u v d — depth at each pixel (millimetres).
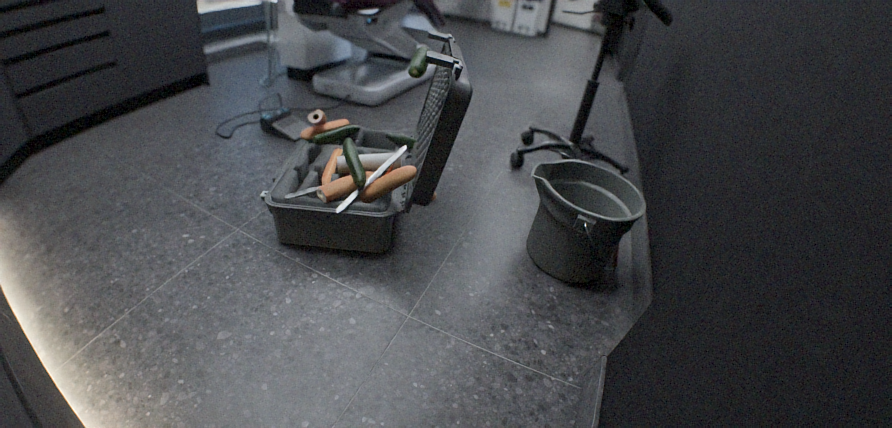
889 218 148
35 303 687
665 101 1258
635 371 503
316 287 882
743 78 622
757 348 252
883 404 112
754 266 301
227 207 1104
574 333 827
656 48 1671
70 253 845
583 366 751
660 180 1065
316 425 604
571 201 1097
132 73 1576
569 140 1446
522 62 3280
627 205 957
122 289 783
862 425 120
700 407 299
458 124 753
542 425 635
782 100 315
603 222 813
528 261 1029
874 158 170
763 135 347
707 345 337
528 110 2115
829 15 237
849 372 146
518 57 3464
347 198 911
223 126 1594
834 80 227
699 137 819
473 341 795
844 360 153
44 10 1063
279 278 891
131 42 1504
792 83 298
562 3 6782
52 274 772
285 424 597
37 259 802
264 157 1382
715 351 317
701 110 846
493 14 5211
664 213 935
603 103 2484
